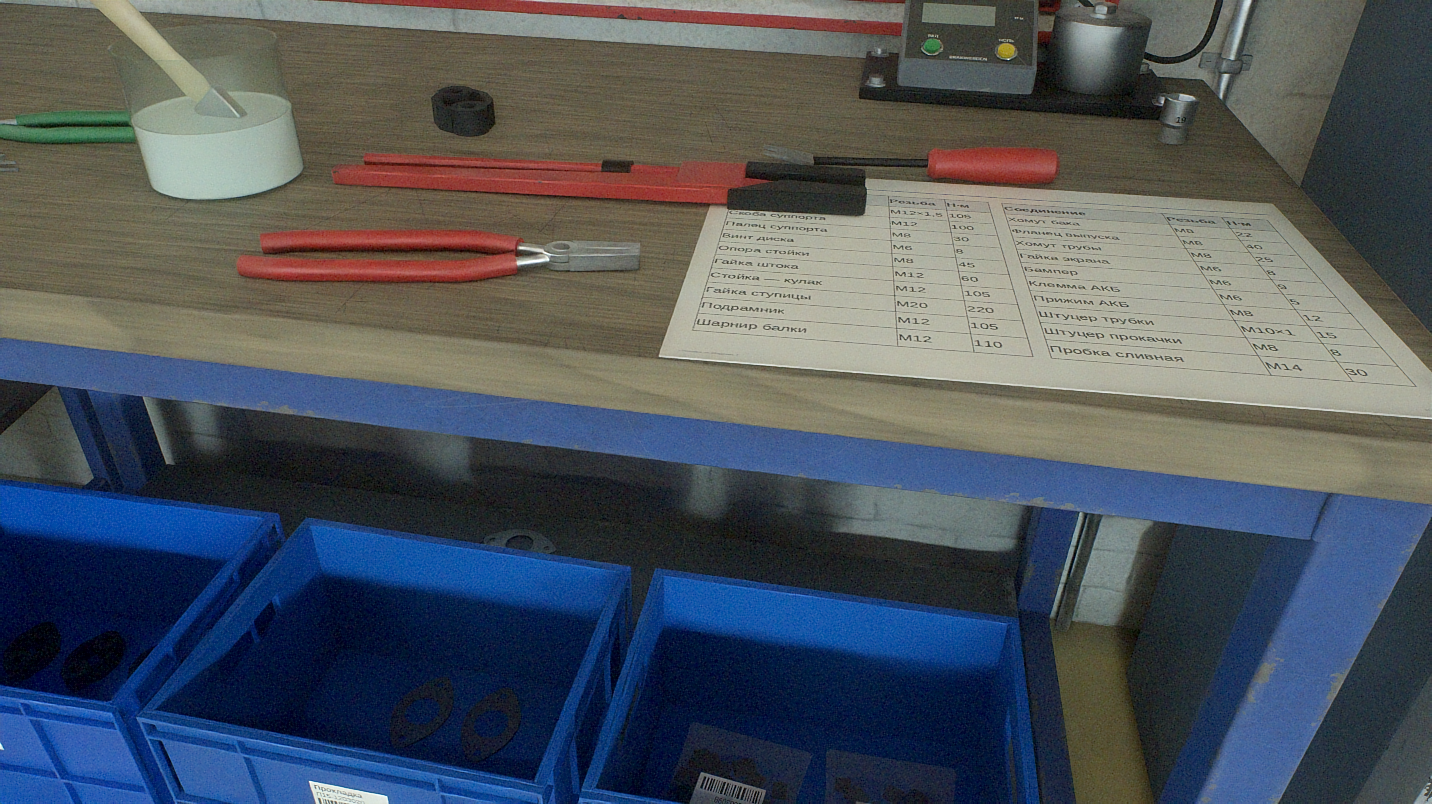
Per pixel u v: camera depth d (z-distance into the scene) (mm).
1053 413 509
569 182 722
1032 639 1354
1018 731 936
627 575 1101
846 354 542
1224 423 497
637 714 1036
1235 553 1080
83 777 1011
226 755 945
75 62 1020
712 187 713
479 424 612
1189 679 1173
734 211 712
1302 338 568
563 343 550
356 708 1195
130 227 671
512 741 1159
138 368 637
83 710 934
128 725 966
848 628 1094
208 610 1074
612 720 934
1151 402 510
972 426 522
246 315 570
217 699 1027
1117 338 564
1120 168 811
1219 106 968
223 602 1089
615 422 592
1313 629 578
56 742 987
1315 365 542
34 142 808
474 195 733
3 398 1456
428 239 641
